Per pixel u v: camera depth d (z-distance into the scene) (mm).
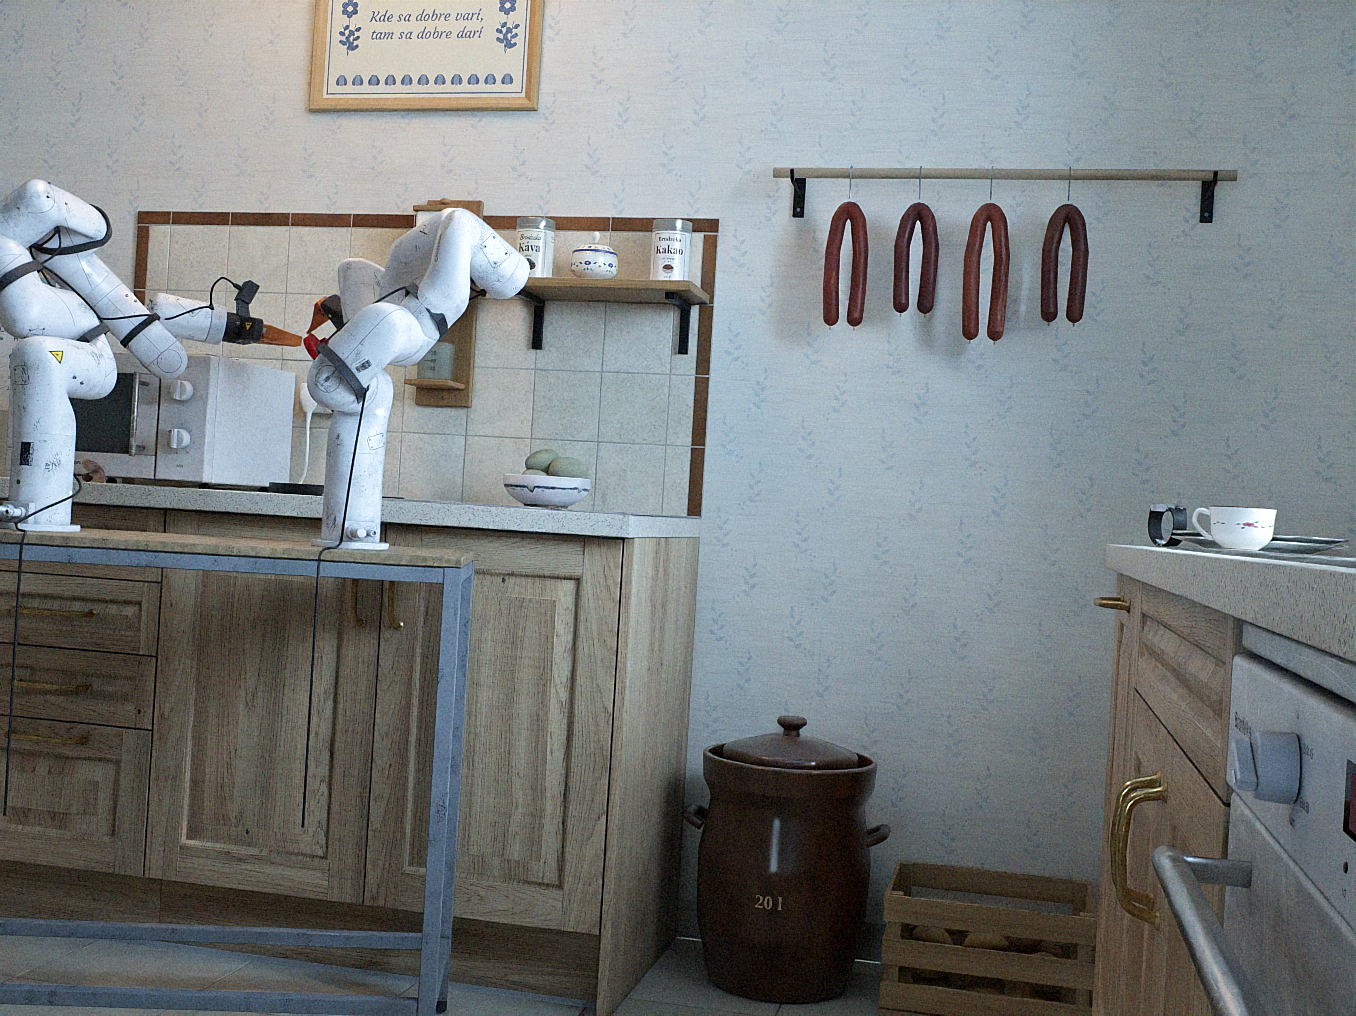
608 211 3243
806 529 3131
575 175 3262
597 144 3252
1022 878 2962
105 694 2867
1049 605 3016
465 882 2688
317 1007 2263
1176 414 2966
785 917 2746
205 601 2824
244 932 2591
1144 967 1624
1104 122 3008
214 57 3468
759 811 2776
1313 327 2911
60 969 2735
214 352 3444
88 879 2936
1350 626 635
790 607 3136
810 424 3133
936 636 3066
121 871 2847
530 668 2669
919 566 3076
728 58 3188
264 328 2786
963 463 3060
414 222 3338
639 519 2654
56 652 2888
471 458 3295
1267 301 2931
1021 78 3047
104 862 2856
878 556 3096
